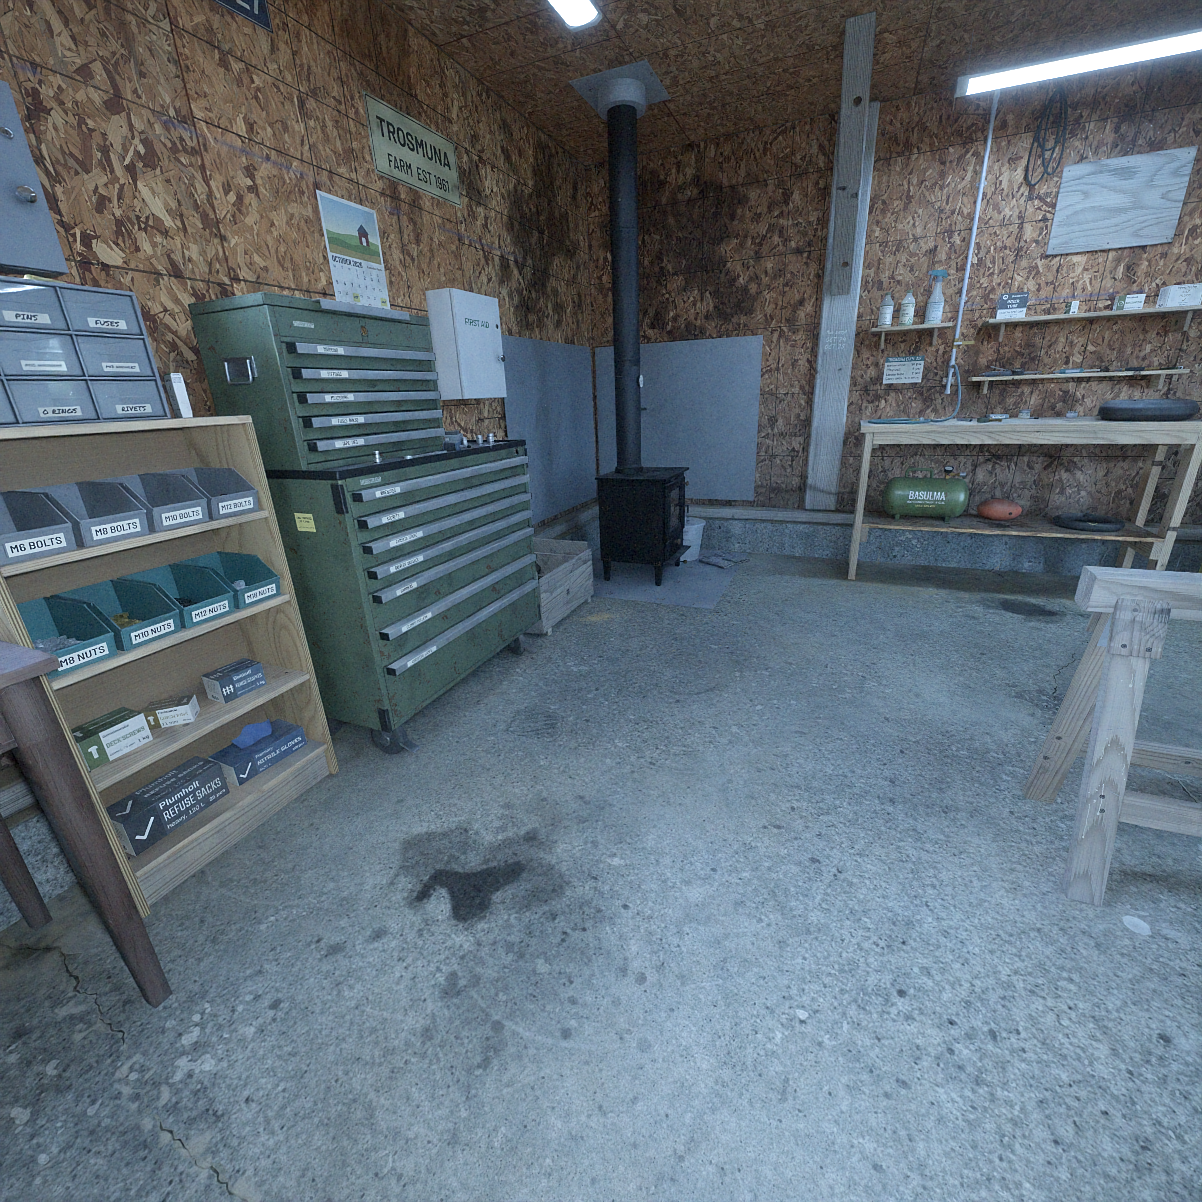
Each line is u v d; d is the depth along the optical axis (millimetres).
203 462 1506
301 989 1118
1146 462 2951
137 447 1404
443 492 1828
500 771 1753
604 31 2316
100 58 1357
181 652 1552
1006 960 1118
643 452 4147
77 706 1345
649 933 1207
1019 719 1910
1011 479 3332
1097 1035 983
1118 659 1165
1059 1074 930
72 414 1142
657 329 3841
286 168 1820
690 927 1216
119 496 1229
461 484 1910
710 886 1315
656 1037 1010
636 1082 945
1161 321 2851
